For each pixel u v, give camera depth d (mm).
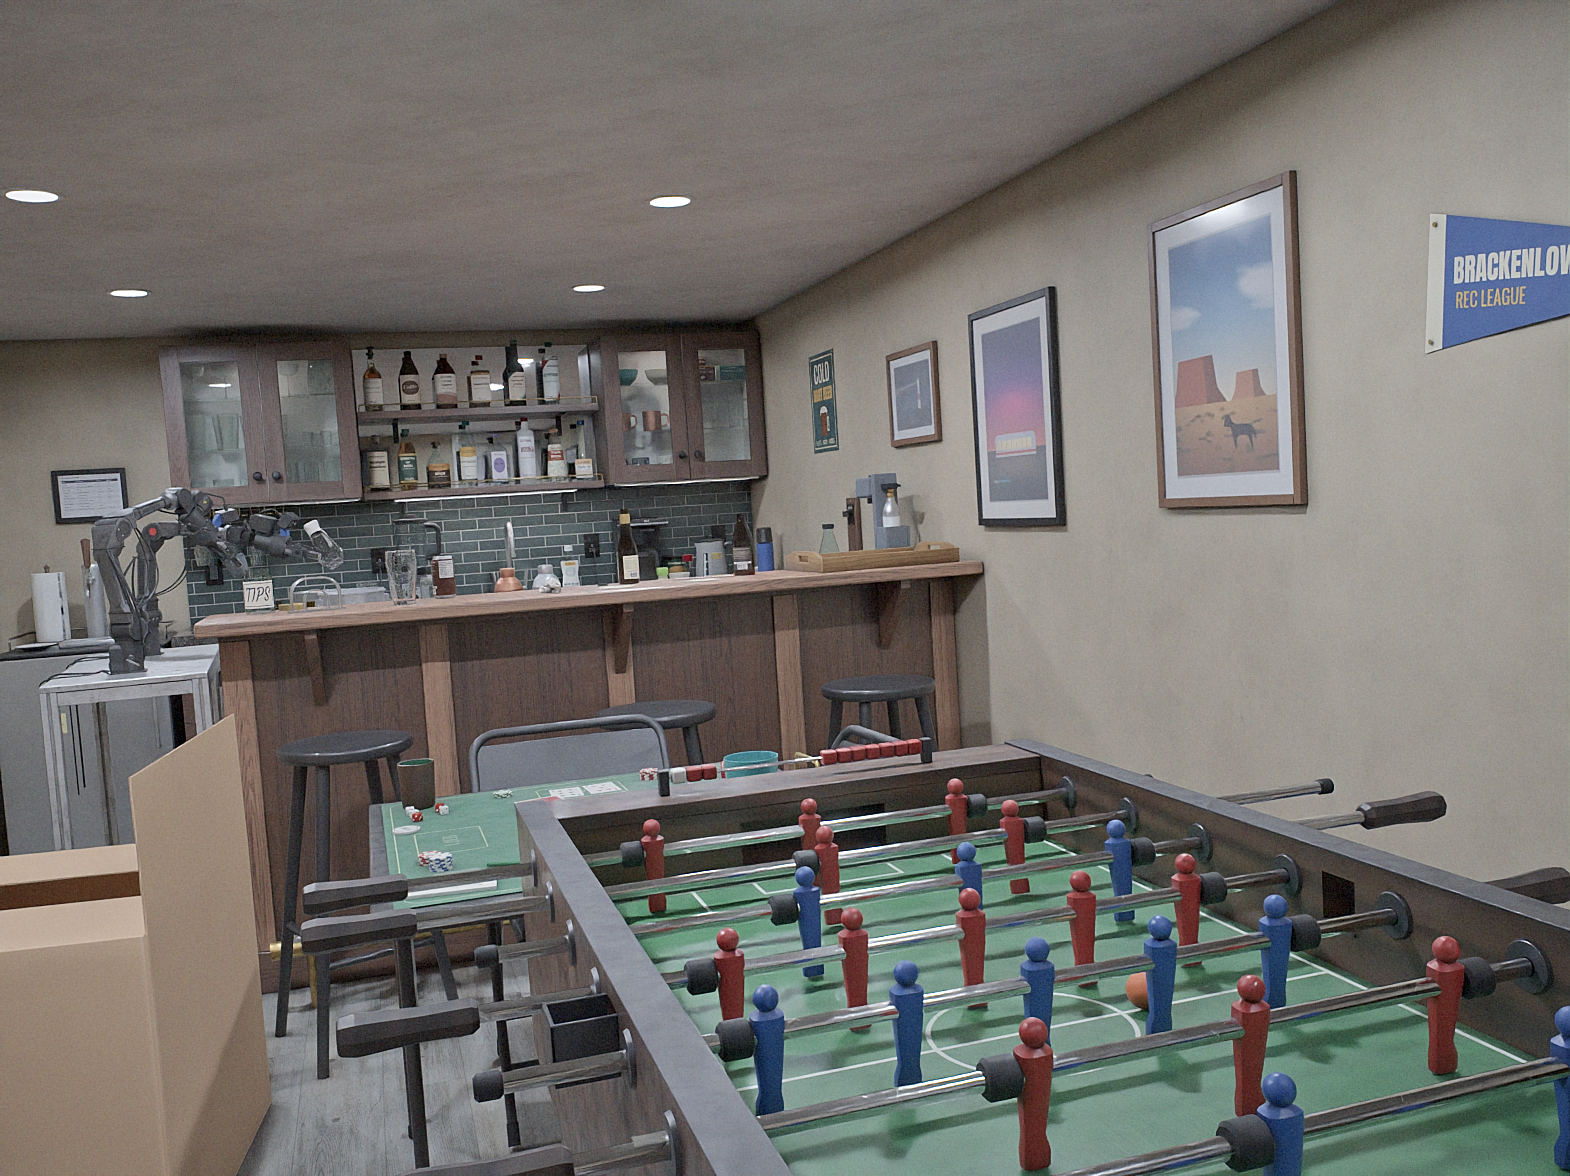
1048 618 3725
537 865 1555
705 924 1335
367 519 5931
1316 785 1739
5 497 5502
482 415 5916
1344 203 2502
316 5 2188
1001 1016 1244
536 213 3785
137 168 3077
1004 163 3542
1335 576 2607
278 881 3734
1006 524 3879
